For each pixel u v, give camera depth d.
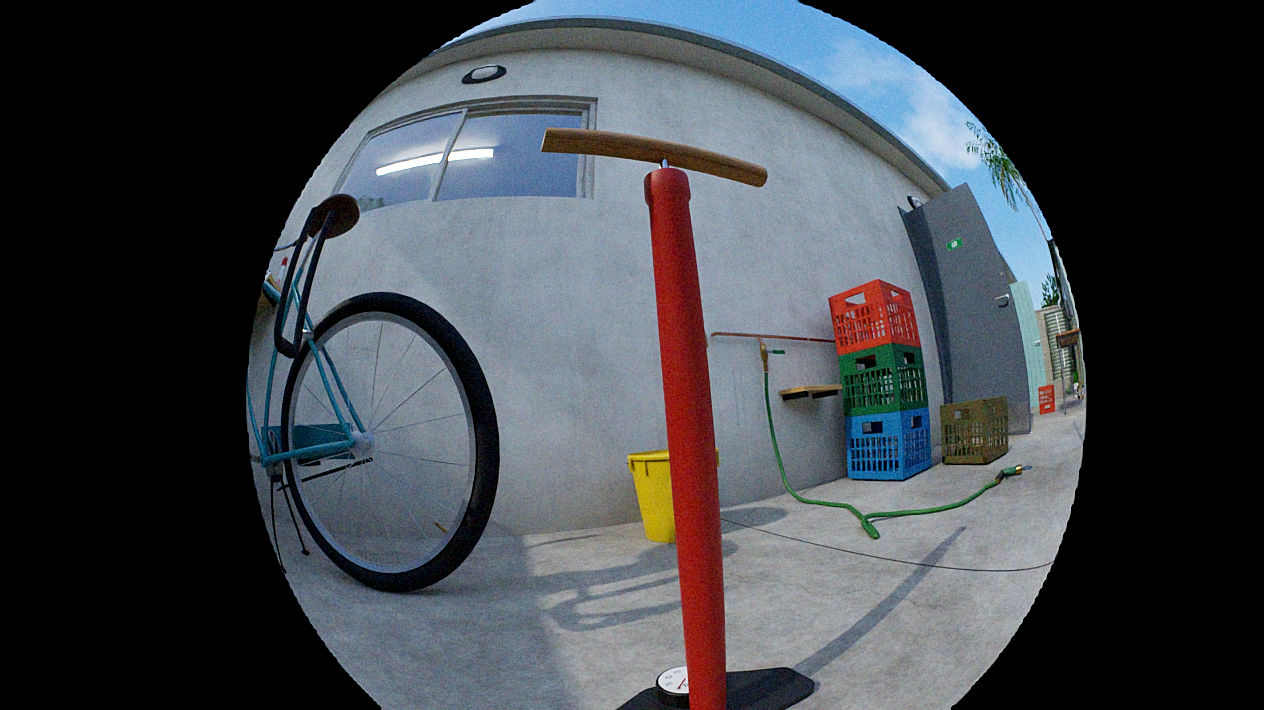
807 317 1.835
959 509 0.819
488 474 0.688
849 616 0.480
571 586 0.759
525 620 0.571
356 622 0.354
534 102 1.407
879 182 2.520
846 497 1.359
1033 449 1.106
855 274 2.072
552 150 0.293
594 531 1.273
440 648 0.401
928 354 2.386
